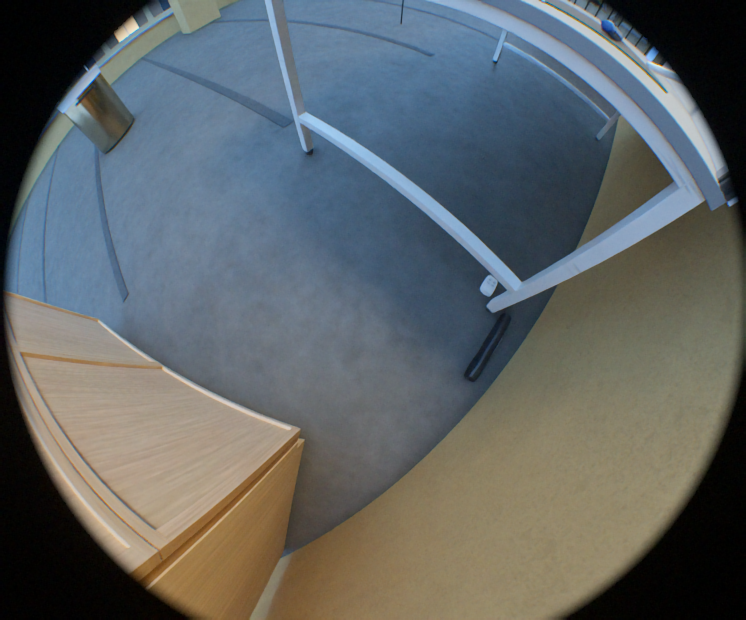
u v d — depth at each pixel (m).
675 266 0.249
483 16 0.157
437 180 0.911
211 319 0.797
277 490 0.481
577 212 0.916
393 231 0.866
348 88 1.024
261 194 0.890
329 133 0.695
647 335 0.268
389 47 1.143
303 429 0.738
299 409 0.751
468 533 0.296
